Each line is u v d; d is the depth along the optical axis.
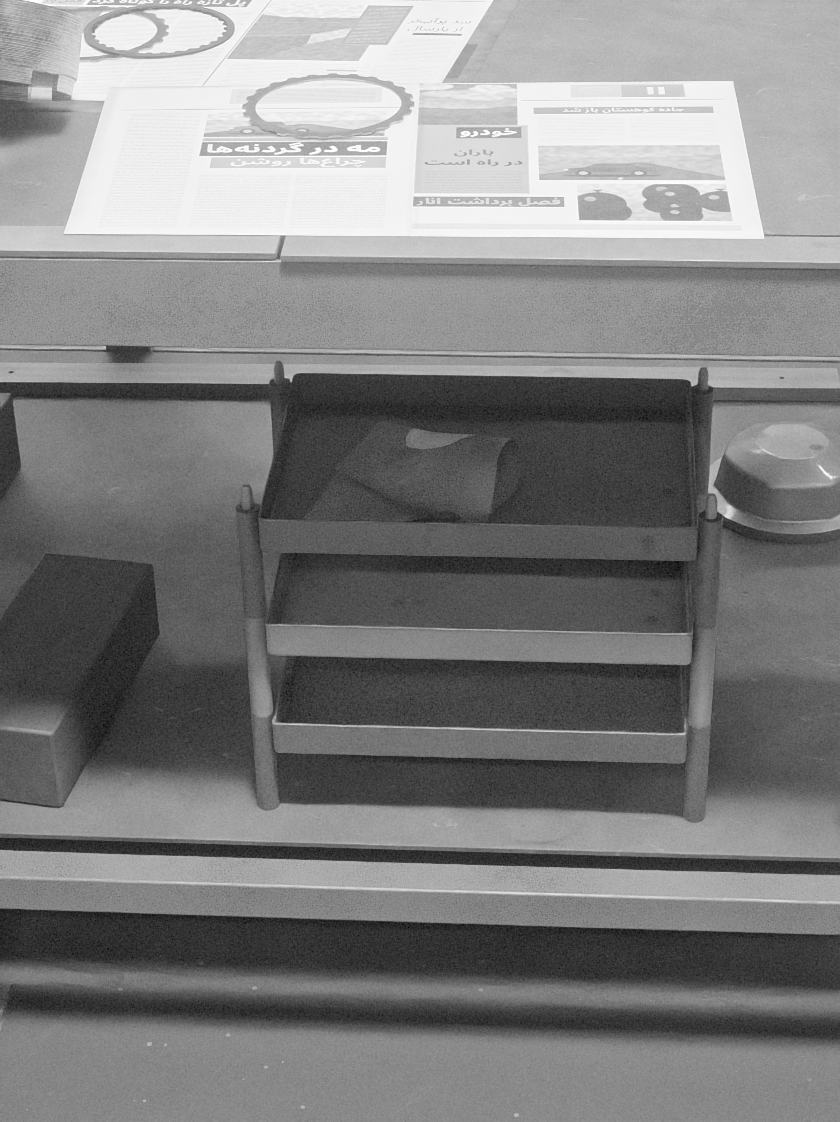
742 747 2.281
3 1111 2.188
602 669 2.259
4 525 2.655
